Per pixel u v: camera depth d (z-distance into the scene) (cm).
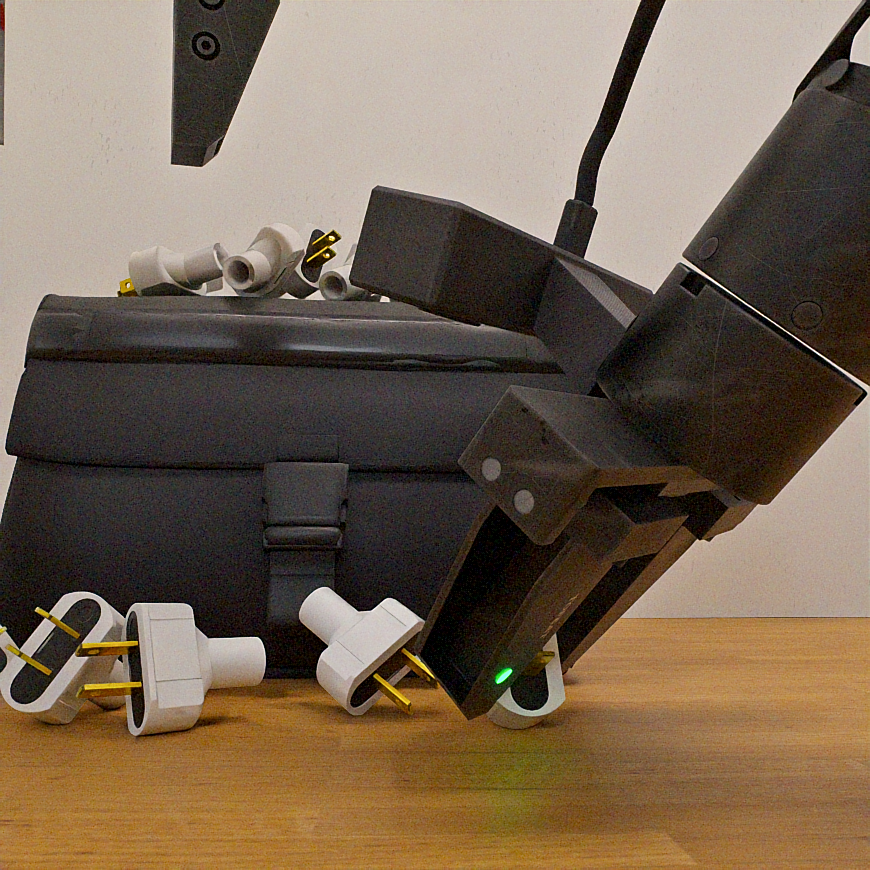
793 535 71.2
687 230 74.9
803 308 16.9
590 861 13.2
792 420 17.9
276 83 75.0
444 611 21.3
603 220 74.4
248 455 31.4
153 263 35.2
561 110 76.1
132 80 74.1
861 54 79.1
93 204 72.2
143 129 73.3
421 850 13.7
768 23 79.1
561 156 75.4
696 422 18.2
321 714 25.7
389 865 13.0
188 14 23.1
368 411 32.6
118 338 32.7
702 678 33.8
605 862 13.2
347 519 31.0
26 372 32.0
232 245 72.5
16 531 29.7
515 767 19.2
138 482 30.9
